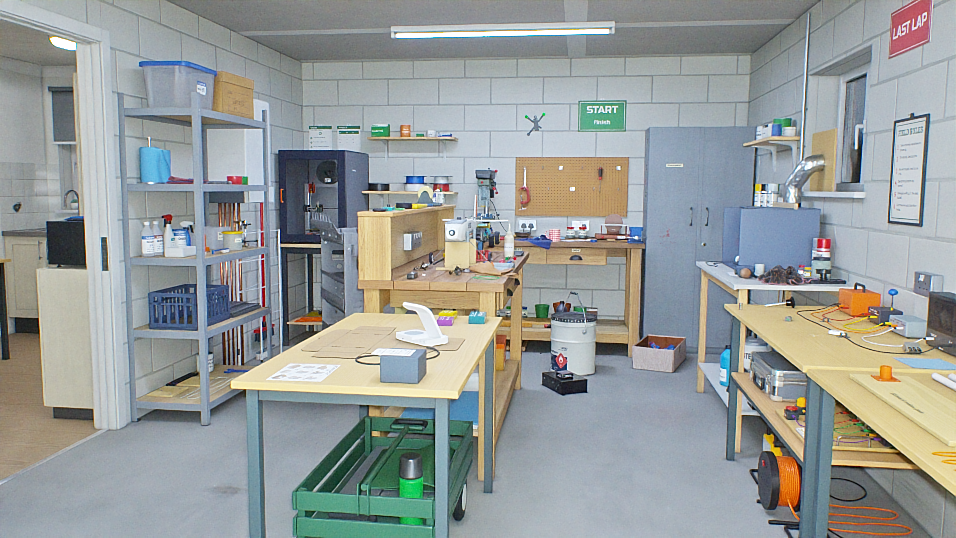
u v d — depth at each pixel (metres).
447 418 2.069
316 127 6.655
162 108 3.966
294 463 3.567
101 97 3.860
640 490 3.275
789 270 3.745
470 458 3.006
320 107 6.636
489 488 3.233
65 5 3.578
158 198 4.405
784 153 5.031
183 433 3.991
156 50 4.350
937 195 2.875
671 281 5.981
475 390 4.105
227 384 4.532
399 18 4.868
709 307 5.961
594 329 5.319
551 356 5.394
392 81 6.523
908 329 2.791
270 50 5.944
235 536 2.817
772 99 5.377
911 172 3.086
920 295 2.997
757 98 5.844
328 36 5.461
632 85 6.251
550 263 5.889
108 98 3.895
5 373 5.241
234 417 4.275
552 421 4.242
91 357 4.027
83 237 4.149
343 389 2.072
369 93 6.562
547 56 6.214
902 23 3.205
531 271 6.531
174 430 4.039
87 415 4.209
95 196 3.907
